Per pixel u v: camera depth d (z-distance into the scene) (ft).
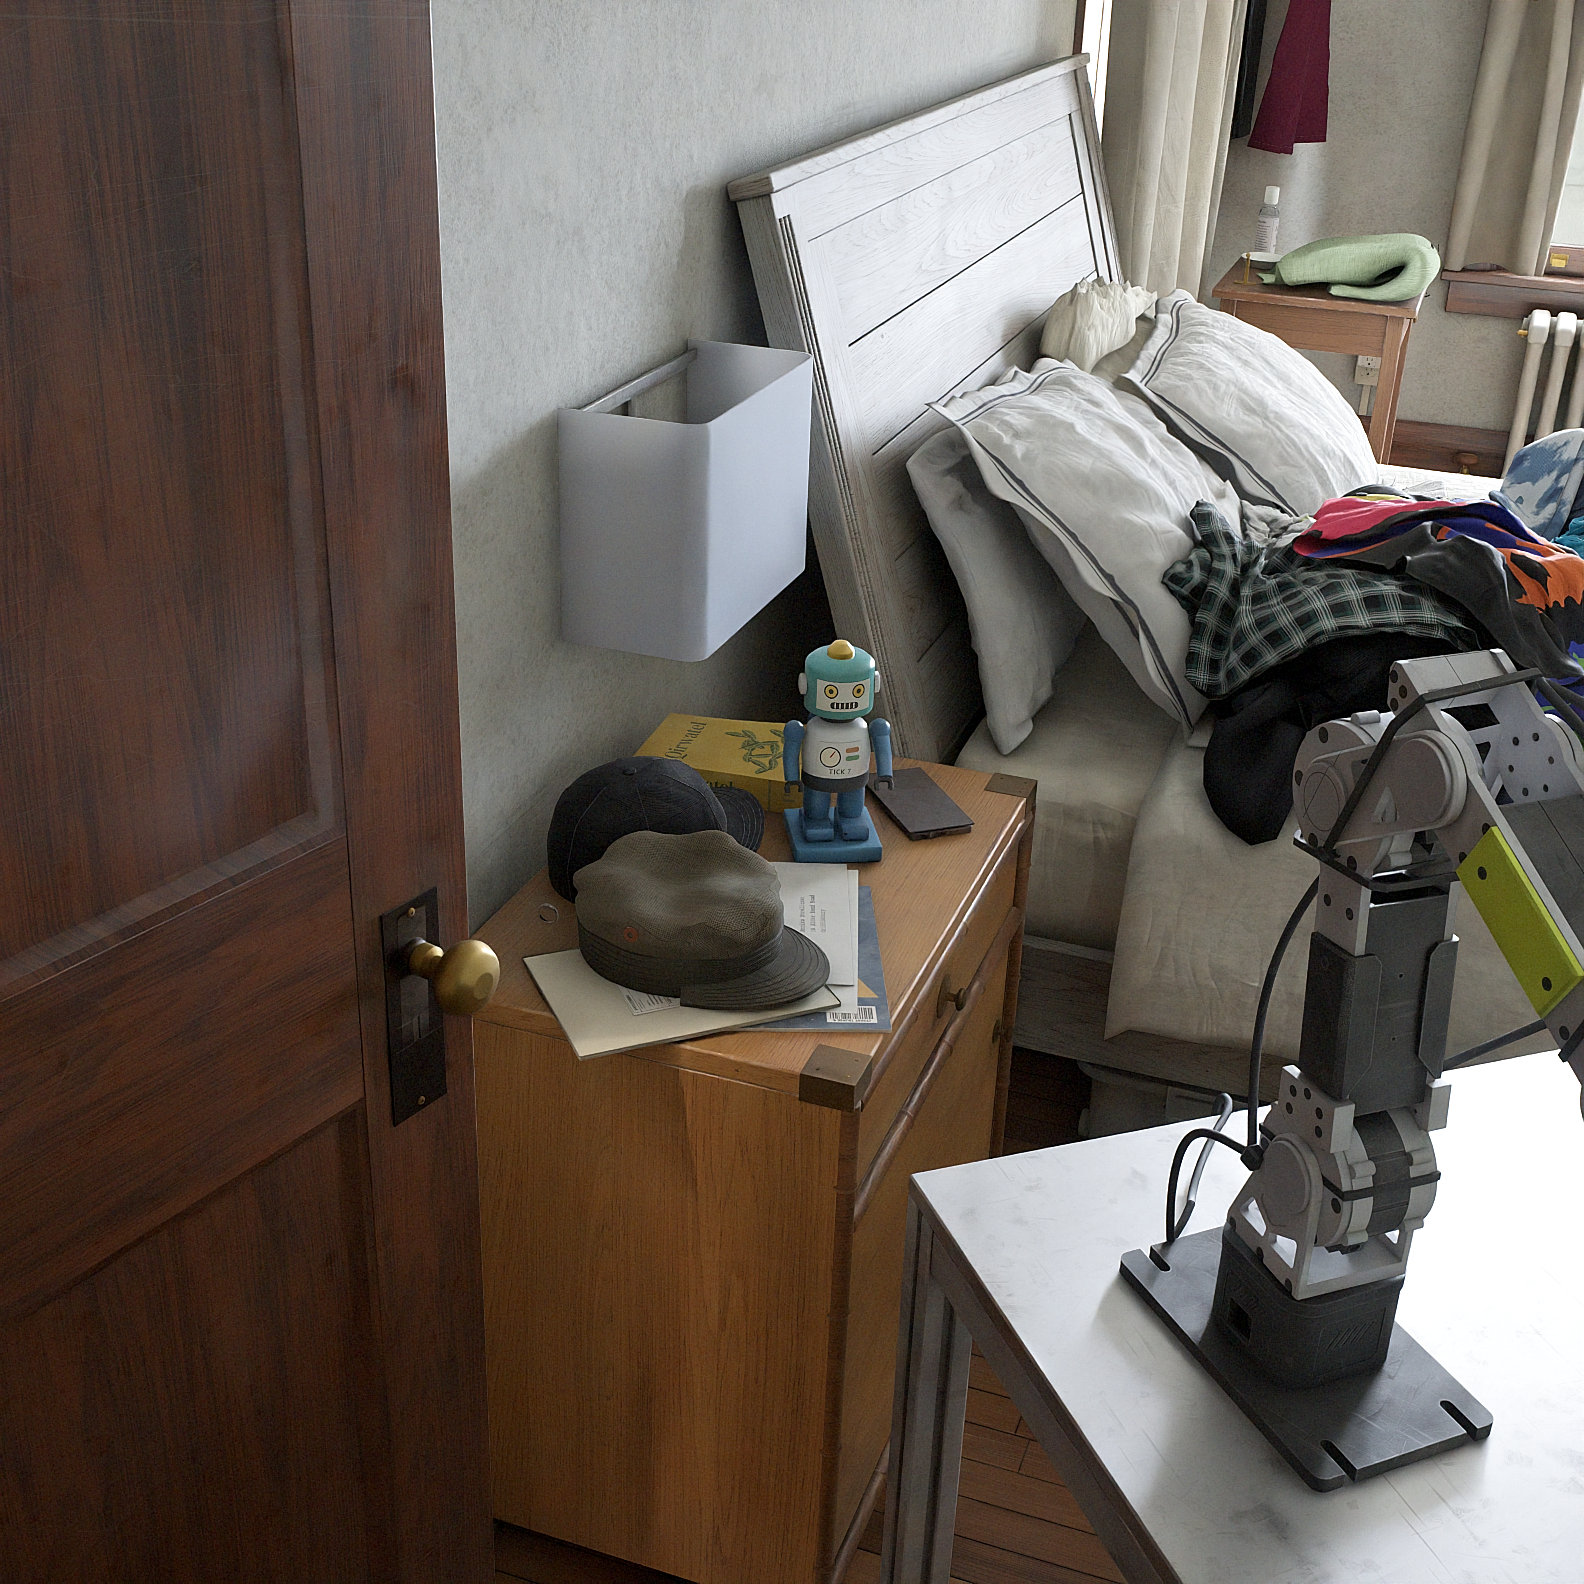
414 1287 5.120
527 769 6.836
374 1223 4.910
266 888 4.277
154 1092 4.166
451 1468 5.496
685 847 6.264
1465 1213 4.409
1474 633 7.976
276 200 3.828
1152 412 9.902
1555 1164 4.586
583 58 6.283
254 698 4.155
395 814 4.557
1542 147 16.172
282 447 4.029
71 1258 4.099
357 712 4.361
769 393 6.915
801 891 6.624
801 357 7.359
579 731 7.199
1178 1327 3.997
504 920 6.419
